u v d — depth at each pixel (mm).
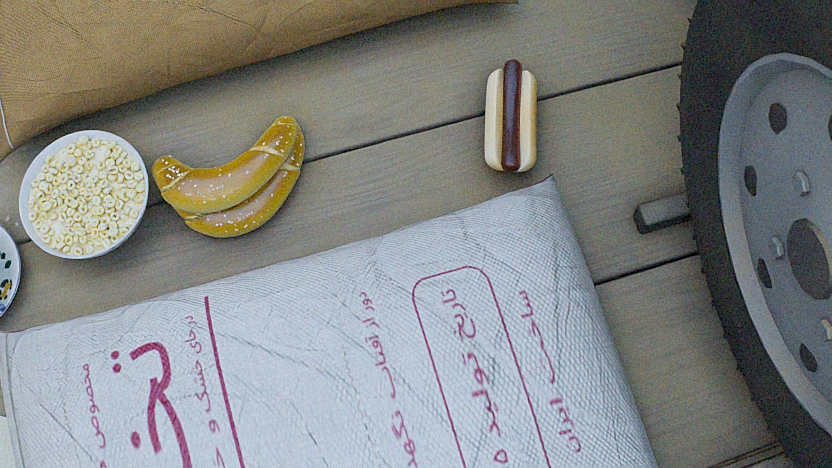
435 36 1193
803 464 911
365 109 1157
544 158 1141
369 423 882
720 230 977
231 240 1099
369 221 1110
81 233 1032
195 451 873
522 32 1198
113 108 1152
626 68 1185
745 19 788
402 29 1196
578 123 1158
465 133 1150
